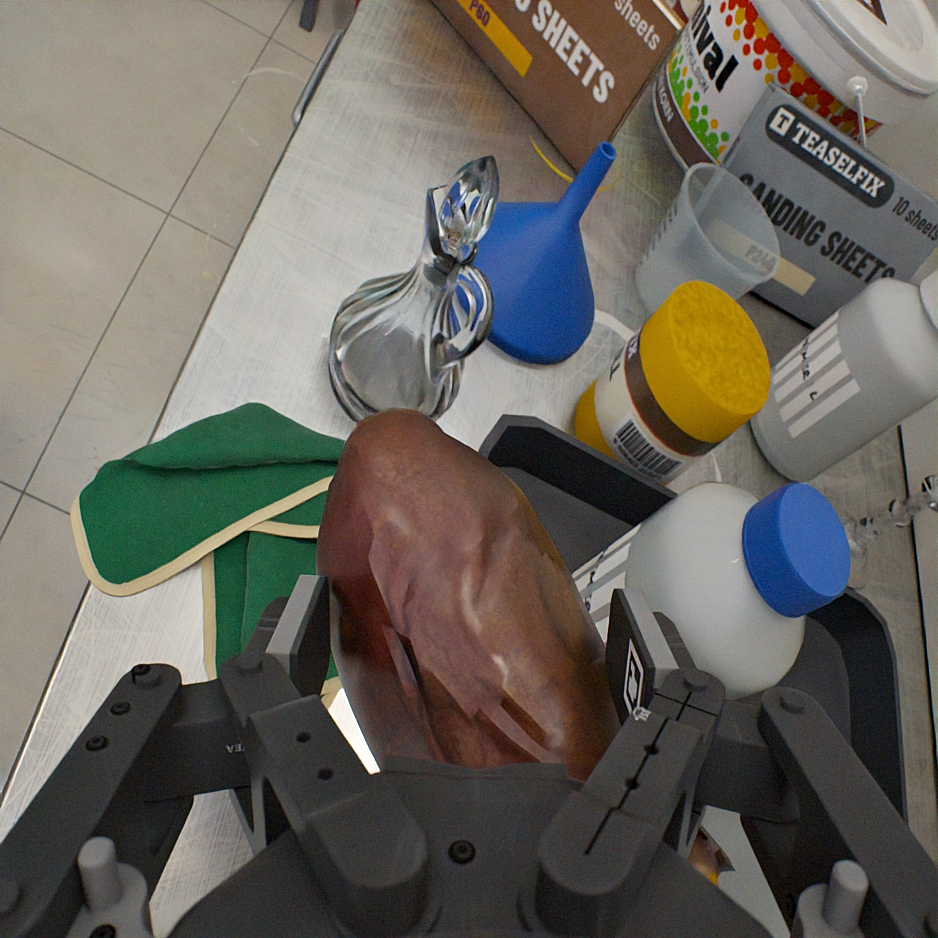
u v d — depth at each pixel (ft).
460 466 0.584
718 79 2.050
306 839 0.303
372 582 0.545
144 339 4.361
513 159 1.939
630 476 1.488
